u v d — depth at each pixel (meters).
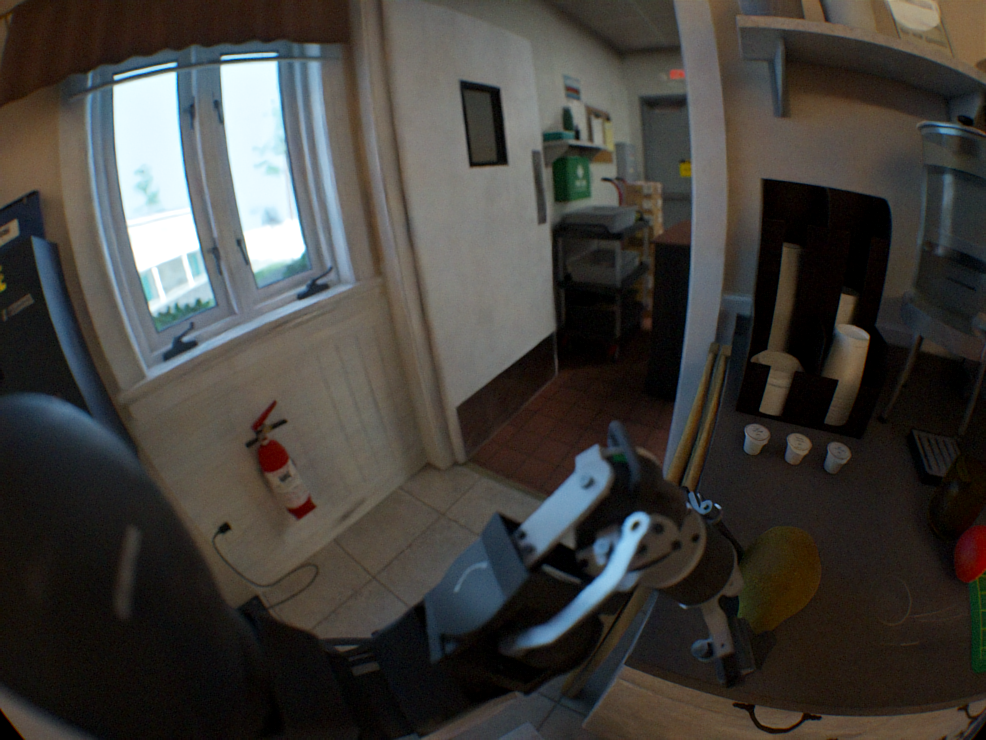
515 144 1.602
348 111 1.087
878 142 0.358
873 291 0.351
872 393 0.325
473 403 1.702
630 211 2.295
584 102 2.453
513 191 1.658
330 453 1.305
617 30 2.357
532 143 1.709
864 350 0.340
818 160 0.459
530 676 0.157
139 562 0.053
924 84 0.210
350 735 0.089
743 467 0.377
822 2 0.243
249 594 1.024
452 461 1.732
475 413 1.728
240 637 0.079
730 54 0.467
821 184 0.475
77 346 0.473
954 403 0.317
